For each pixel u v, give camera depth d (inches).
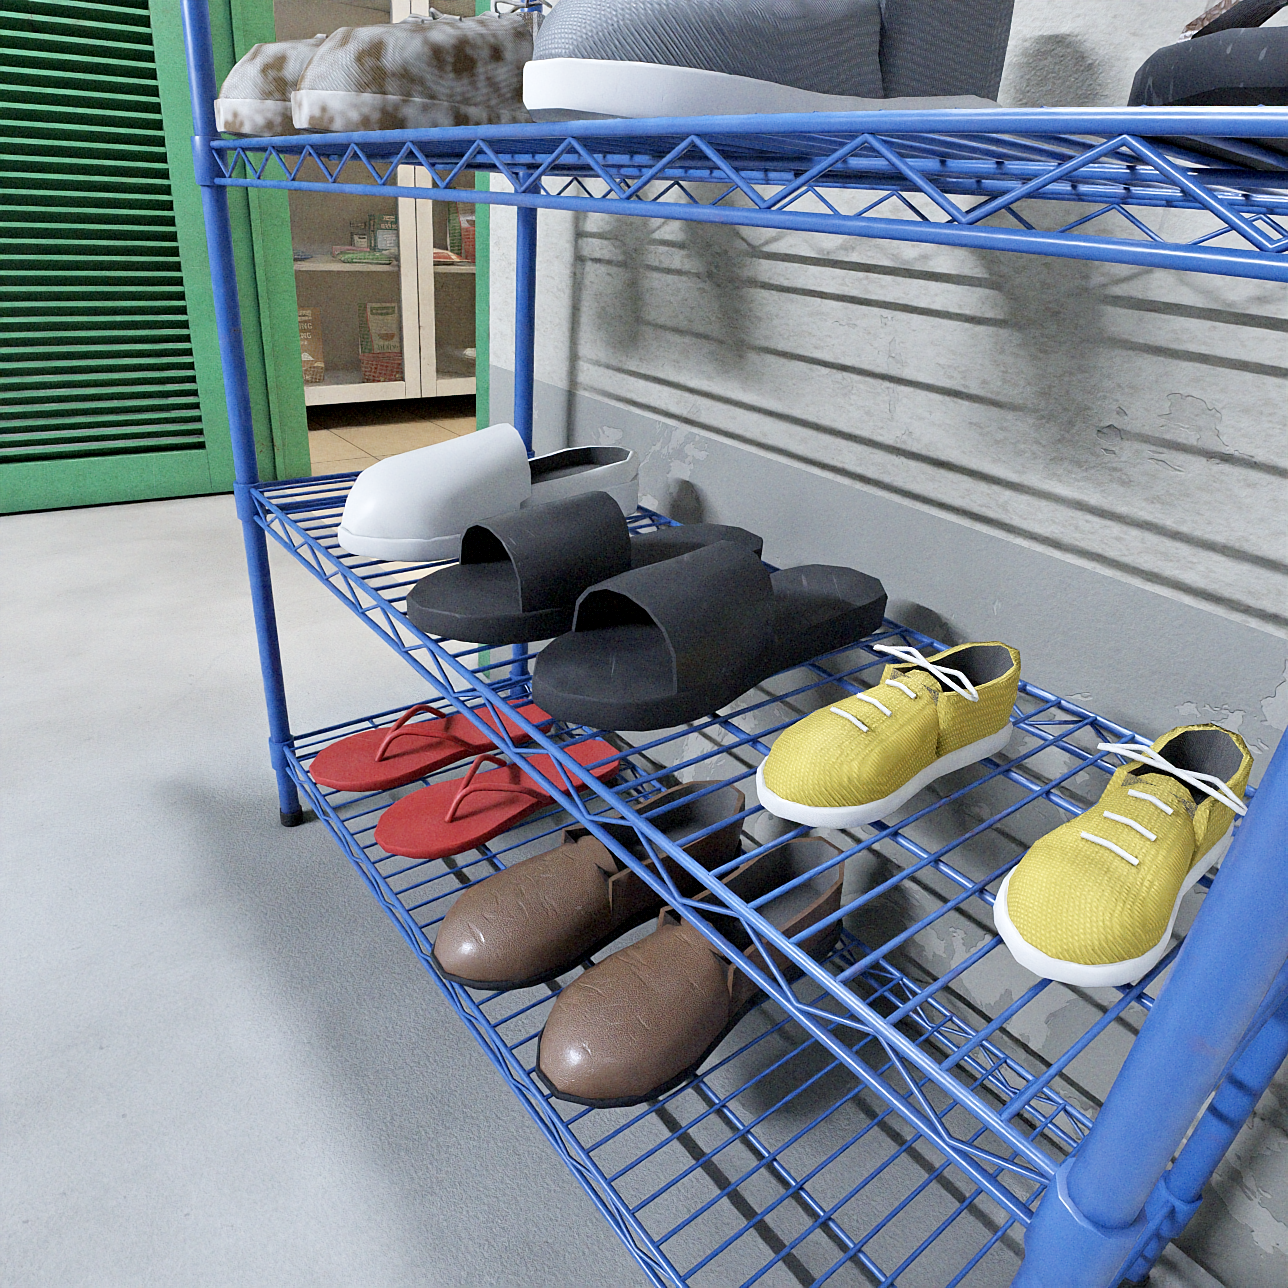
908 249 22.58
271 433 73.95
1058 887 12.22
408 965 29.86
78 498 66.85
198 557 60.35
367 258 89.93
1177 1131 8.31
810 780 14.69
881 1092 11.65
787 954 12.53
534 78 12.54
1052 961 11.92
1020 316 20.70
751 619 18.35
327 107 19.39
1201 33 8.31
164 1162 23.09
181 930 30.42
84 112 57.30
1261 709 18.53
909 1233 22.88
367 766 32.39
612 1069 20.94
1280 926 7.09
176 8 57.40
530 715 36.43
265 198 66.64
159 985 28.25
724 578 18.35
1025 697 22.93
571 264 33.85
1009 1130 10.14
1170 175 6.68
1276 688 18.21
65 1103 24.32
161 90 58.91
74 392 63.86
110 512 67.12
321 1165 23.41
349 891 32.80
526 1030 27.86
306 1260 21.22
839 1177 24.17
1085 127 7.04
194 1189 22.53
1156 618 19.85
